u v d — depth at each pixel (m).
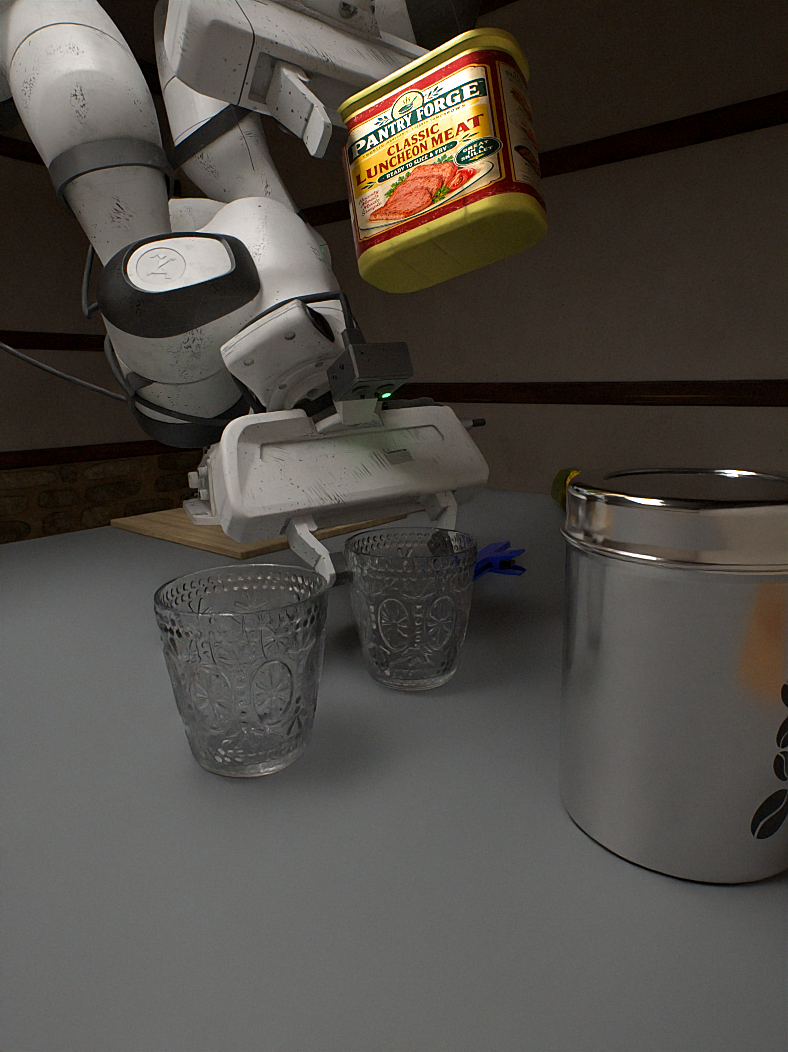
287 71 0.351
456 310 3.185
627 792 0.276
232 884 0.274
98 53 0.562
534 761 0.356
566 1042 0.210
